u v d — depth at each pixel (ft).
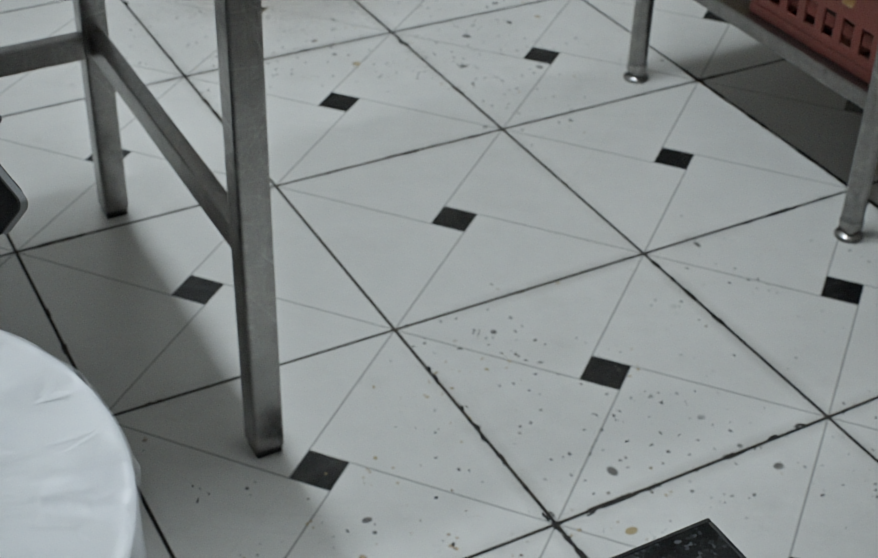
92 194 7.844
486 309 7.066
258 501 5.927
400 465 6.130
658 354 6.804
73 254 7.366
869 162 7.349
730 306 7.136
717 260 7.468
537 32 9.653
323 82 8.984
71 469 1.302
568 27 9.731
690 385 6.619
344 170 8.115
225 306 7.032
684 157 8.333
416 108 8.734
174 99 8.758
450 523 5.852
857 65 7.496
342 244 7.502
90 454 1.319
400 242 7.531
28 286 7.126
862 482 6.104
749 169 8.241
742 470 6.152
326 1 9.980
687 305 7.134
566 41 9.552
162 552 5.674
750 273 7.377
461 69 9.176
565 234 7.633
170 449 6.173
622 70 9.225
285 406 6.428
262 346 5.789
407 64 9.215
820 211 7.888
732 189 8.054
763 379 6.667
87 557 1.213
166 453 6.151
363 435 6.282
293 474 6.067
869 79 7.434
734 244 7.595
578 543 5.776
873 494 6.044
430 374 6.640
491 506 5.939
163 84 8.915
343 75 9.068
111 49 6.849
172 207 7.755
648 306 7.119
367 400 6.477
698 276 7.344
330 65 9.177
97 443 1.332
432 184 8.015
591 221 7.744
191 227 7.599
